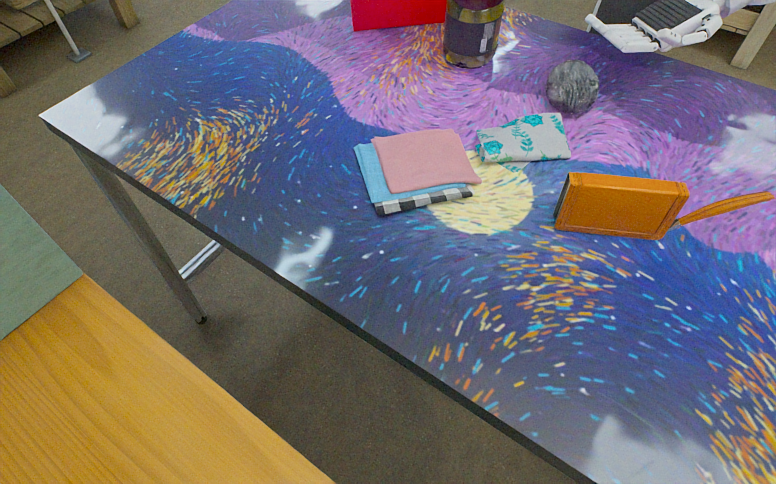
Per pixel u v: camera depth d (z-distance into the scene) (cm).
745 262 60.9
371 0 90.4
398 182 67.7
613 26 74.4
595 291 58.9
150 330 38.8
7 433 34.2
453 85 84.0
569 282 59.7
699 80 83.2
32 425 34.5
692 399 50.8
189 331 138.9
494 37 82.7
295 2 102.5
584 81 73.3
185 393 35.6
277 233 65.5
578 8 239.5
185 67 89.3
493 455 117.0
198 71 88.4
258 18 99.0
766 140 73.9
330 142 76.1
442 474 114.8
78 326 39.2
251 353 134.3
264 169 72.8
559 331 55.9
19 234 35.8
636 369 52.9
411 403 125.0
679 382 52.0
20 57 225.5
